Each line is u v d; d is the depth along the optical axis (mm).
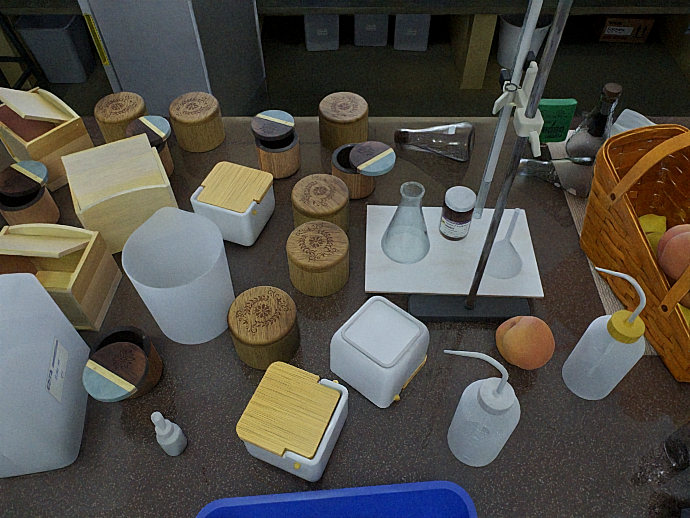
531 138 576
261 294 846
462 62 2806
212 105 1152
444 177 1130
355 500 676
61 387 738
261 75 2455
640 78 2899
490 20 2556
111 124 1127
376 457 771
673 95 2802
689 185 918
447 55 3052
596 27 3181
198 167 1155
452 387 837
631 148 925
